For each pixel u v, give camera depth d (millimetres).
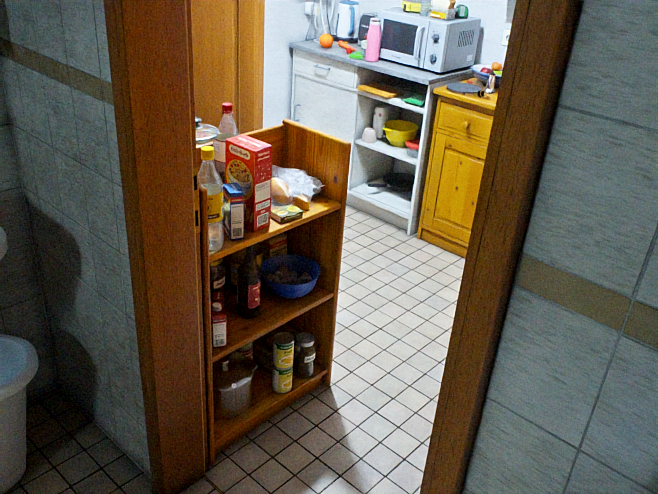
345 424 2321
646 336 778
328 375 2459
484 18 3418
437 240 3557
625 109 710
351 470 2138
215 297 2007
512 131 779
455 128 3226
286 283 2251
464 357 949
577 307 829
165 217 1554
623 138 722
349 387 2497
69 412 2283
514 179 798
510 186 805
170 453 1907
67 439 2173
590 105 735
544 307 863
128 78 1341
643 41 676
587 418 873
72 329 2110
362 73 3565
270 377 2382
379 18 3382
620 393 826
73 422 2242
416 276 3270
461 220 3391
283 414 2345
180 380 1817
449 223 3458
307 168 2160
